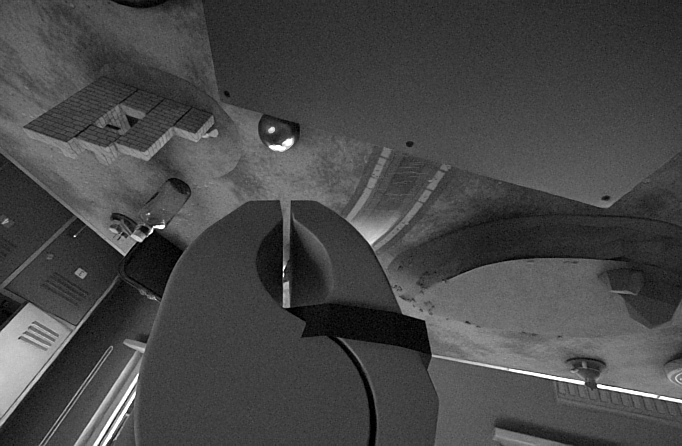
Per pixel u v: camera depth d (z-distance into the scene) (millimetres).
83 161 493
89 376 1777
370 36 182
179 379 65
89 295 1613
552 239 330
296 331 77
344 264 100
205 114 345
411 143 228
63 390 1753
